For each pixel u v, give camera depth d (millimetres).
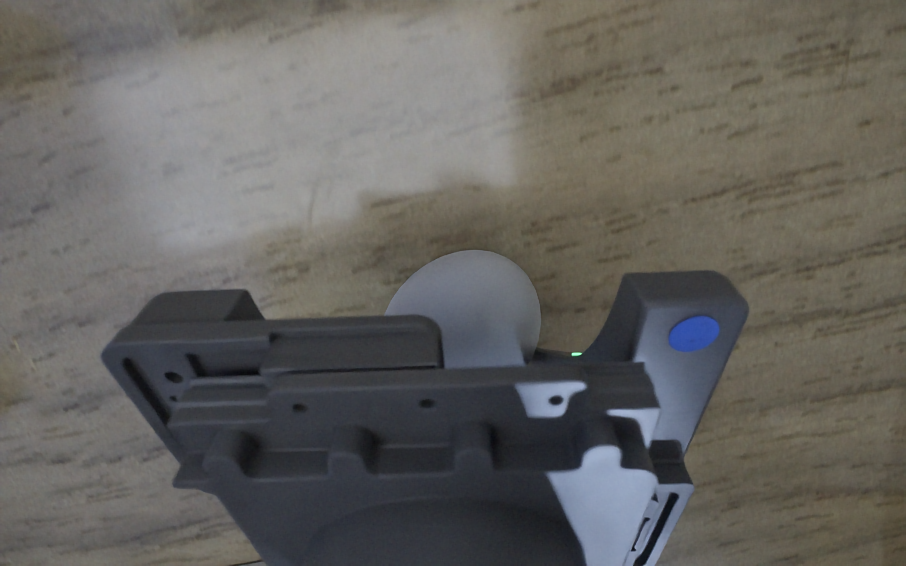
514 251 216
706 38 191
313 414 72
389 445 77
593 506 79
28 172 199
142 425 238
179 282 216
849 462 260
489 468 72
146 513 255
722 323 84
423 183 205
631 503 78
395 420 73
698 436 251
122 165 199
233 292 91
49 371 227
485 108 197
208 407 76
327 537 80
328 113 195
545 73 193
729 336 86
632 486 75
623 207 211
